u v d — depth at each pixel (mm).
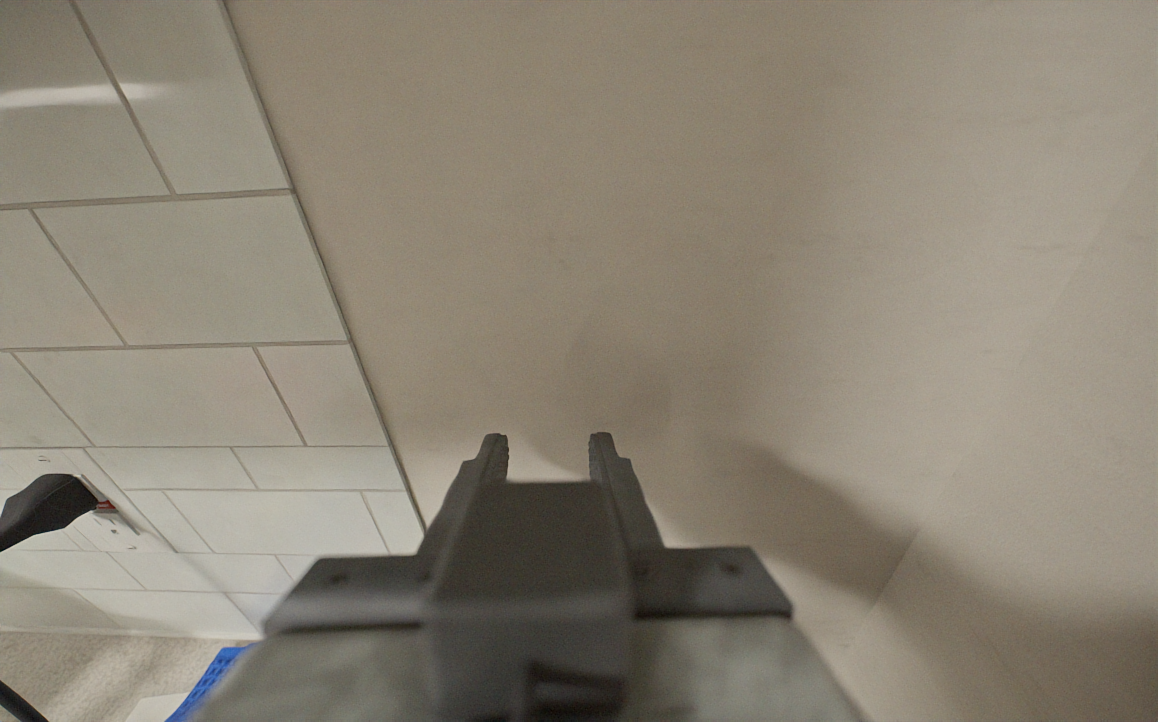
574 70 145
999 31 133
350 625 77
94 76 151
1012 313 182
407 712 60
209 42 143
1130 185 153
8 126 161
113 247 185
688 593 84
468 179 166
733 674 66
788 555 280
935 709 249
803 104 147
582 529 71
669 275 182
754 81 144
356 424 233
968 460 223
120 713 330
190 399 231
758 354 200
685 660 68
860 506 251
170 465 261
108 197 174
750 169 158
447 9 138
